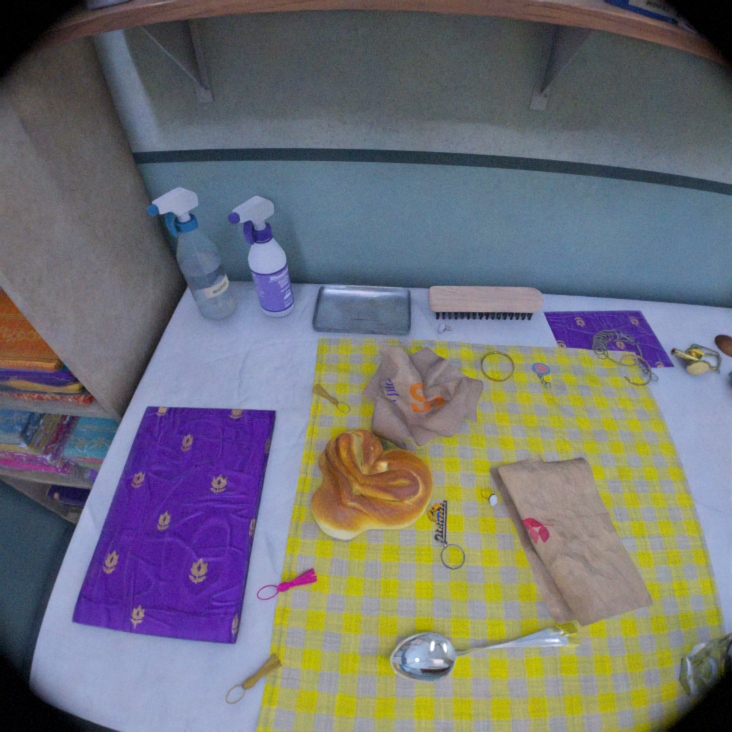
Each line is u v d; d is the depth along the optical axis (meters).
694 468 0.545
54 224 0.460
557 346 0.687
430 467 0.549
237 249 0.746
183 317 0.726
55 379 0.582
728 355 0.677
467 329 0.711
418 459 0.514
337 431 0.583
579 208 0.639
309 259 0.756
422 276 0.773
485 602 0.445
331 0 0.297
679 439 0.574
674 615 0.426
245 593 0.451
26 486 1.049
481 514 0.509
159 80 0.515
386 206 0.662
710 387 0.634
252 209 0.569
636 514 0.505
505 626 0.429
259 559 0.475
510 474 0.516
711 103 0.481
